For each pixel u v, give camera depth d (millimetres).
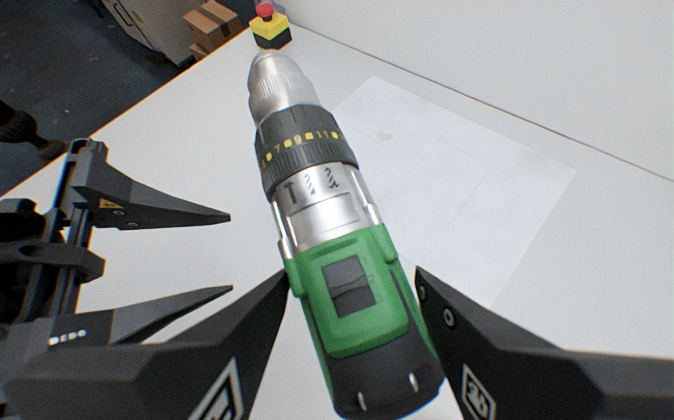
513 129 456
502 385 63
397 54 541
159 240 432
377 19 514
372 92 535
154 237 436
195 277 396
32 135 1637
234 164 488
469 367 77
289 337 345
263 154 133
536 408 53
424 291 105
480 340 71
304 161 120
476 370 73
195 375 61
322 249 107
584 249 355
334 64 589
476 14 398
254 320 88
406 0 451
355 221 111
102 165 142
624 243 353
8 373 99
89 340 113
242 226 427
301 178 119
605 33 322
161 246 426
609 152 412
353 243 108
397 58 548
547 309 327
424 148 458
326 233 108
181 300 139
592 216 374
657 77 320
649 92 334
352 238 108
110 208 154
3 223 117
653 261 339
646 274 333
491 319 76
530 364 54
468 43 435
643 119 356
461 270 359
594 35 330
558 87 395
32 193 510
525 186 405
